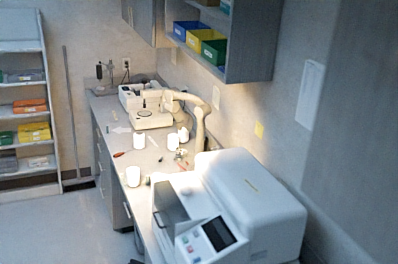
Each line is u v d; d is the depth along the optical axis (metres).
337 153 1.049
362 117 0.953
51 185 3.558
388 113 0.881
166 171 2.379
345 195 1.041
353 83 0.966
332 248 1.616
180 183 1.753
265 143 1.996
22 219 3.297
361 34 0.925
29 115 3.190
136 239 3.034
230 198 1.520
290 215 1.451
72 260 2.924
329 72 1.039
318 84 1.564
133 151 2.572
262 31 1.734
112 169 2.838
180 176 1.805
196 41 2.129
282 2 1.708
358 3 0.923
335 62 1.014
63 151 3.683
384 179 0.915
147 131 2.830
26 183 3.690
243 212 1.444
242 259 1.451
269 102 1.914
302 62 1.642
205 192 1.702
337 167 1.056
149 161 2.471
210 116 2.614
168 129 2.873
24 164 3.477
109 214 3.183
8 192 3.445
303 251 1.770
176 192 1.695
